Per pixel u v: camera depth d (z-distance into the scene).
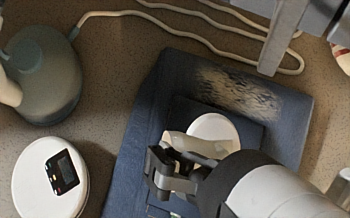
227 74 0.743
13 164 0.759
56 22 0.804
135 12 0.796
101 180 0.750
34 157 0.712
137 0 0.802
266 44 0.242
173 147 0.480
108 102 0.774
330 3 0.270
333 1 0.267
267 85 0.738
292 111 0.730
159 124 0.743
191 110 0.715
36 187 0.703
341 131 0.752
